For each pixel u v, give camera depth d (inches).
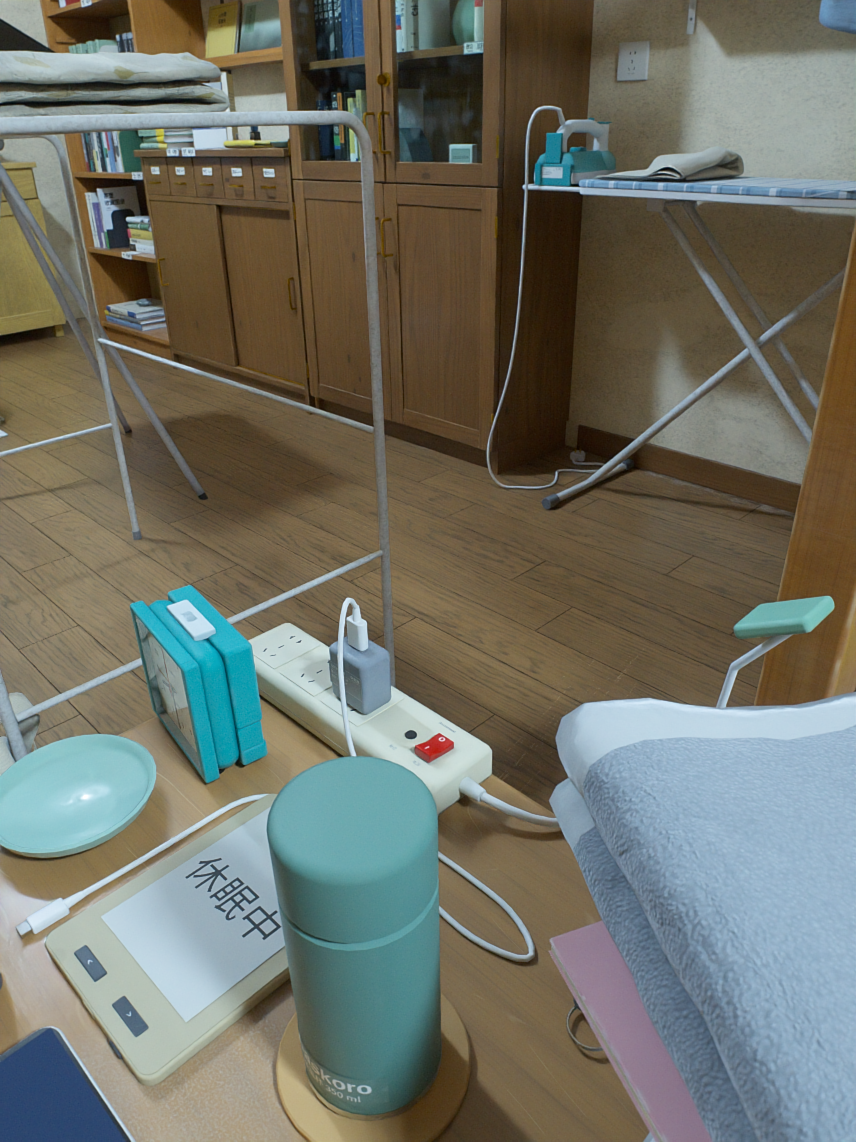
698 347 84.92
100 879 19.75
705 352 84.56
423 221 87.37
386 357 98.98
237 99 123.77
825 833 10.52
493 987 17.08
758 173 74.51
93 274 154.10
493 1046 15.96
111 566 76.07
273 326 115.28
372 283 43.86
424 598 69.83
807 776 11.62
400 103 91.76
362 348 101.87
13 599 71.01
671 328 86.35
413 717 23.06
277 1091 15.25
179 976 17.02
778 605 21.71
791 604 21.38
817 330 75.76
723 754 11.93
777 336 69.68
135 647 64.05
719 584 70.90
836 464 22.28
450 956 17.76
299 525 83.04
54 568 75.94
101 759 22.90
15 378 136.14
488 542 78.86
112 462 100.02
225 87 105.88
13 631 66.42
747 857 9.97
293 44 91.75
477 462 96.45
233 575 74.07
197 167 113.25
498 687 58.65
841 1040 7.90
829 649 24.33
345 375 106.17
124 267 157.83
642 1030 10.96
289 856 11.74
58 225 170.18
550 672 60.11
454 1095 14.91
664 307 86.07
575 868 19.81
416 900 12.22
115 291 158.17
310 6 93.03
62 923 18.64
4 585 73.26
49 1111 14.57
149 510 87.10
